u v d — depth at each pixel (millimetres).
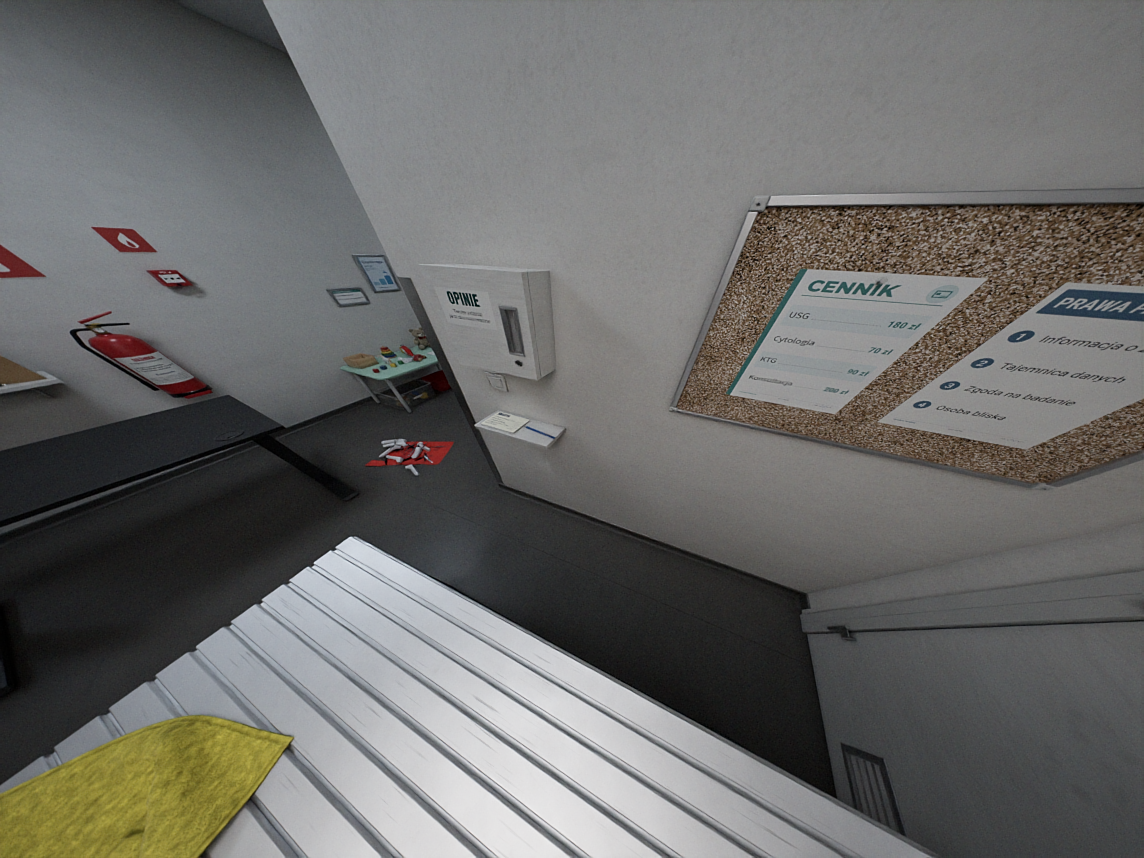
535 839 330
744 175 348
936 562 720
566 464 1113
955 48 244
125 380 1356
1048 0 218
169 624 1009
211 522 1374
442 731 400
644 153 368
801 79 284
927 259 334
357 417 2249
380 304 2249
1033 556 569
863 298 382
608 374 677
